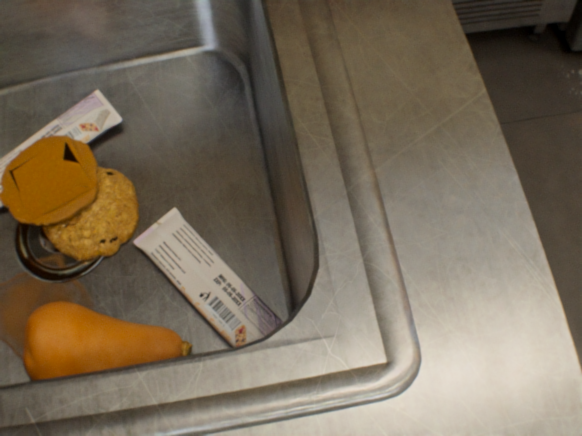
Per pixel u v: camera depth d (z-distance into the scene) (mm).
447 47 407
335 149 378
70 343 473
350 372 328
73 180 565
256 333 520
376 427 320
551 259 1306
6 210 586
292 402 322
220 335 536
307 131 383
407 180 371
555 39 1521
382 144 381
